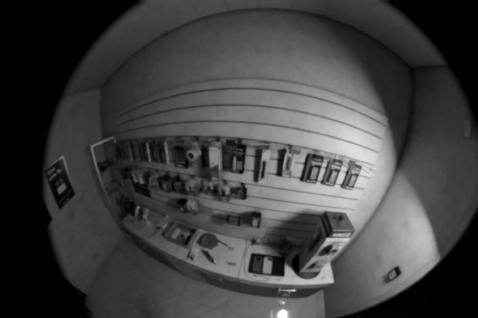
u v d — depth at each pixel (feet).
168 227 3.723
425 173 1.175
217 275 2.944
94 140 2.031
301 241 3.641
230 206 3.212
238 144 2.309
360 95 1.616
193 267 2.995
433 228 0.758
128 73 1.355
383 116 1.640
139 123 2.248
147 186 3.359
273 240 3.820
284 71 1.667
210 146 2.262
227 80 1.785
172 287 3.410
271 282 2.746
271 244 3.908
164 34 0.925
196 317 2.586
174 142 2.272
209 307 3.169
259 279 2.802
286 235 3.546
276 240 3.805
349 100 1.689
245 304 3.605
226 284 3.402
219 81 1.796
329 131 2.061
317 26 0.966
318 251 2.327
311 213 3.039
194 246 3.369
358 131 1.943
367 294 1.839
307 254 2.801
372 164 2.242
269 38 1.302
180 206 3.075
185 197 3.293
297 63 1.548
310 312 3.256
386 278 1.536
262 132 2.241
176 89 1.851
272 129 2.194
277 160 2.478
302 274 2.938
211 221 3.635
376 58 1.010
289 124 2.112
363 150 2.103
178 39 1.155
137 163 2.939
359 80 1.456
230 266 3.043
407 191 1.724
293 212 3.077
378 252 2.232
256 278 2.821
